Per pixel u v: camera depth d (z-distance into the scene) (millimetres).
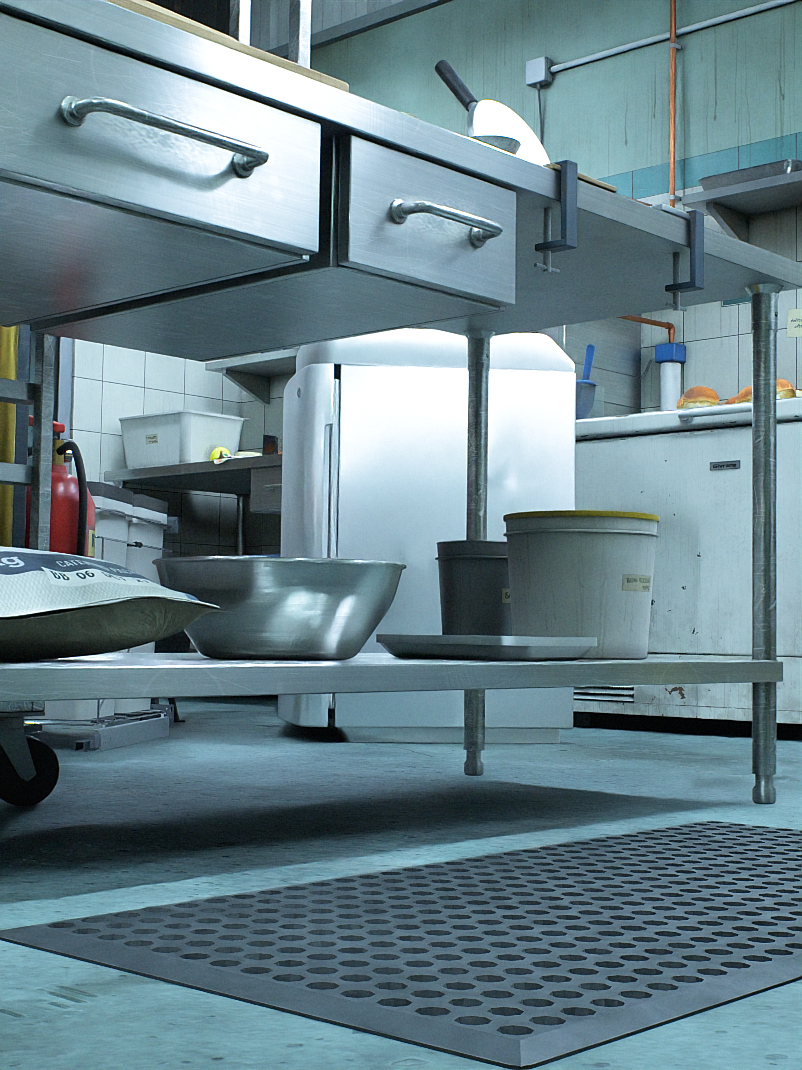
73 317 2041
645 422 4155
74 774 2688
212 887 1531
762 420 2411
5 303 1933
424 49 5803
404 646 2163
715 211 4669
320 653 1863
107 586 1579
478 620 2553
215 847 1813
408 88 5849
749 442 3943
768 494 2402
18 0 1387
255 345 2192
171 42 1515
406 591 3573
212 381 6302
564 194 1969
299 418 3657
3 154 1380
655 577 4114
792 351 4681
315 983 1089
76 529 2845
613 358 4834
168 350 2242
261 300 1892
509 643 2031
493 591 2554
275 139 1625
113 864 1671
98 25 1451
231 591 1812
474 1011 1012
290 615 1819
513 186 1910
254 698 5791
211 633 1858
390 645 2181
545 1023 1001
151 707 3754
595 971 1142
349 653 1903
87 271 1752
